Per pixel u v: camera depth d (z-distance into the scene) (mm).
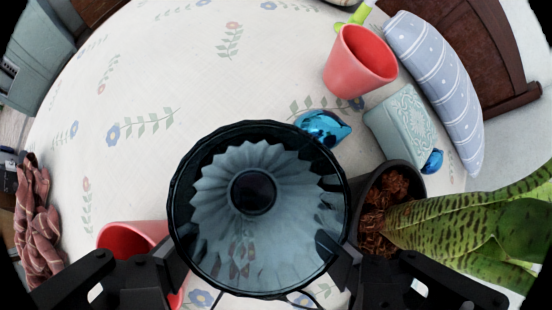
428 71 249
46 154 116
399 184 129
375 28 354
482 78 277
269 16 276
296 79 252
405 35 245
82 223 129
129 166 181
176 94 215
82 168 154
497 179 217
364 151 249
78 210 133
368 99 276
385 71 204
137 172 182
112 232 92
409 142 191
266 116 231
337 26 299
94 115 180
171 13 247
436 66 234
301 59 265
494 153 266
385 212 129
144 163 187
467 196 53
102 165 169
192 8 255
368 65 236
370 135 259
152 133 198
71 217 122
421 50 240
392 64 190
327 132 178
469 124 231
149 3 245
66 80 162
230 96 227
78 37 584
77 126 163
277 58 257
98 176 162
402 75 325
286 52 263
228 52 245
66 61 486
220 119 218
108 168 170
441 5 237
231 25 259
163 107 209
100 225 143
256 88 236
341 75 203
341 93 240
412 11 359
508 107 190
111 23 218
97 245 72
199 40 243
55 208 105
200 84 224
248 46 252
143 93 207
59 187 122
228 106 224
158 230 115
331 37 295
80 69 181
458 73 226
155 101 208
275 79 247
